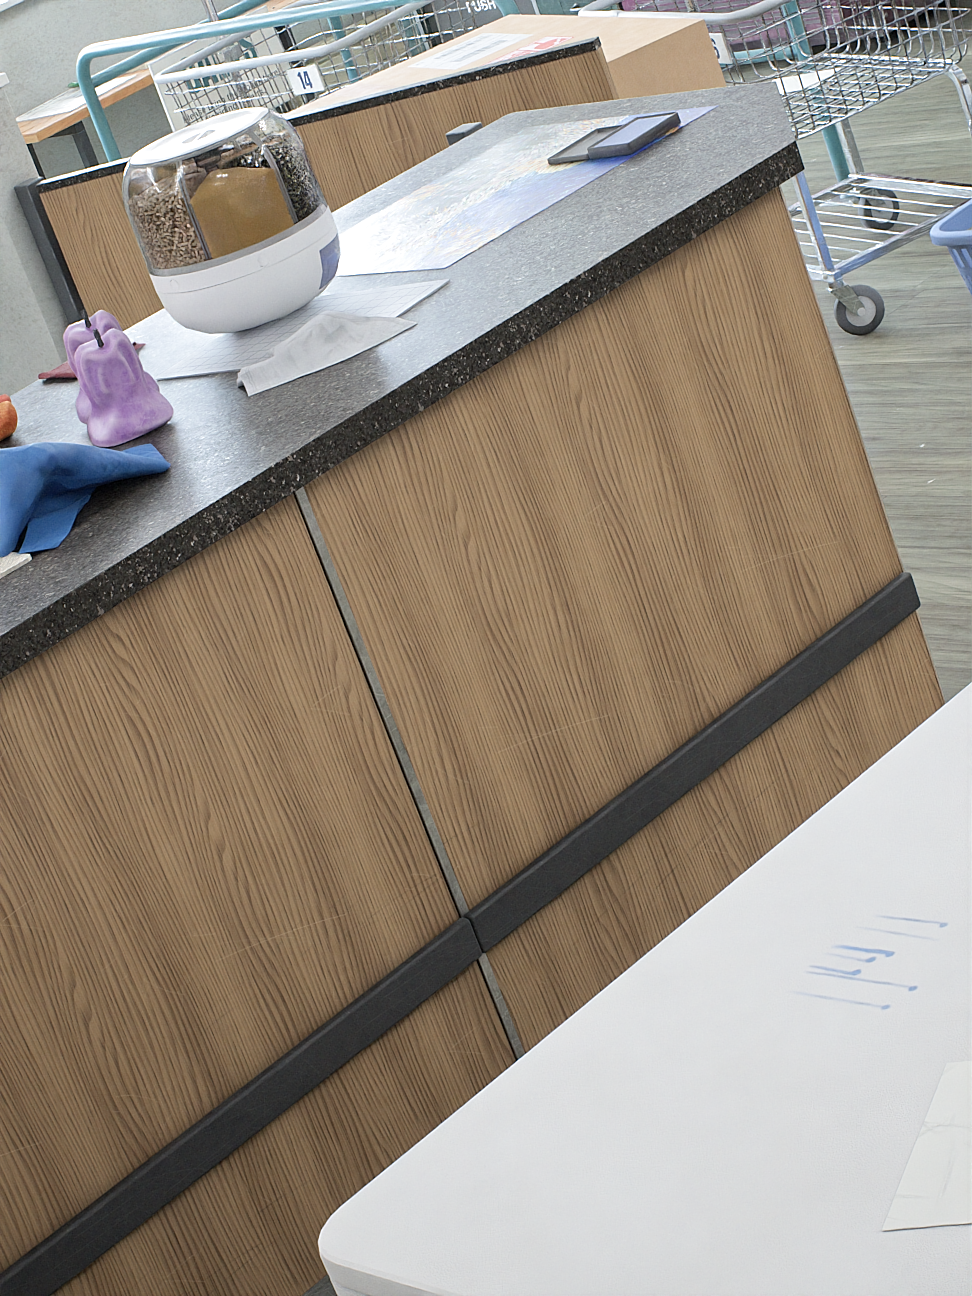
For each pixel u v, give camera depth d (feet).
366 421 10.674
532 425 11.347
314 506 10.683
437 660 11.084
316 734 10.727
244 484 10.334
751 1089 6.140
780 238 12.193
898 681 12.766
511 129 14.008
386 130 16.021
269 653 10.577
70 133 29.110
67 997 10.072
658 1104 6.210
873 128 24.327
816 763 12.449
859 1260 5.472
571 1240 5.856
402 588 10.962
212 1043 10.475
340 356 11.366
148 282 17.003
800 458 12.317
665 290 11.778
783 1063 6.190
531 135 13.737
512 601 11.314
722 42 18.888
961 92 19.671
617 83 17.328
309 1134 10.772
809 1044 6.223
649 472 11.757
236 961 10.531
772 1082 6.137
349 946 10.862
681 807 11.942
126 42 23.391
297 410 10.924
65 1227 10.054
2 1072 9.913
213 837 10.447
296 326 11.995
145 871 10.263
